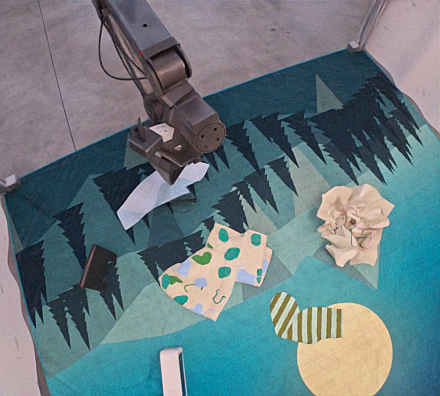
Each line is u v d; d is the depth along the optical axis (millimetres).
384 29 785
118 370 563
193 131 456
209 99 812
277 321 599
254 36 2106
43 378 1276
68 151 1754
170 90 471
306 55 2032
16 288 613
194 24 2166
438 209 687
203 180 722
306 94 819
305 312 604
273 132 771
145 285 631
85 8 2302
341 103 808
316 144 757
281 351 577
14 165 1725
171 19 2196
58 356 570
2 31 2242
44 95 1933
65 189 717
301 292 622
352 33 2139
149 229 678
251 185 716
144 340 587
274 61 2006
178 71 447
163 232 675
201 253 633
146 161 743
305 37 2107
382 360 562
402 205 693
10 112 1888
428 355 560
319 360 568
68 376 555
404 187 711
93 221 685
